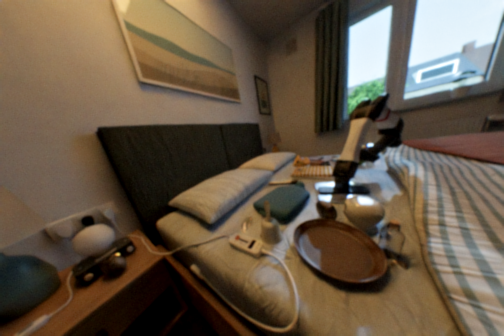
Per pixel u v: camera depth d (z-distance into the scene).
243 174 0.831
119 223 0.661
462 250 0.217
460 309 0.167
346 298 0.239
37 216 0.396
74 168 0.537
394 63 1.454
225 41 1.305
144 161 0.690
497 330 0.138
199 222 0.603
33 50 0.451
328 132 1.999
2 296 0.324
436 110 1.344
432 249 0.241
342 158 0.568
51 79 0.485
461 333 0.158
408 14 1.280
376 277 0.238
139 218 0.710
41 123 0.470
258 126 1.775
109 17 0.611
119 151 0.606
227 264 0.366
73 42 0.525
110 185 0.631
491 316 0.147
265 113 2.066
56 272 0.423
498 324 0.140
